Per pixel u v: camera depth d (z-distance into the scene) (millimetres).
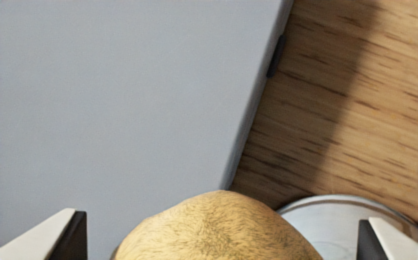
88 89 260
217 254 114
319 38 261
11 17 263
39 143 267
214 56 247
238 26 244
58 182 267
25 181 270
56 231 124
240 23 244
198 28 247
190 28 248
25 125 267
